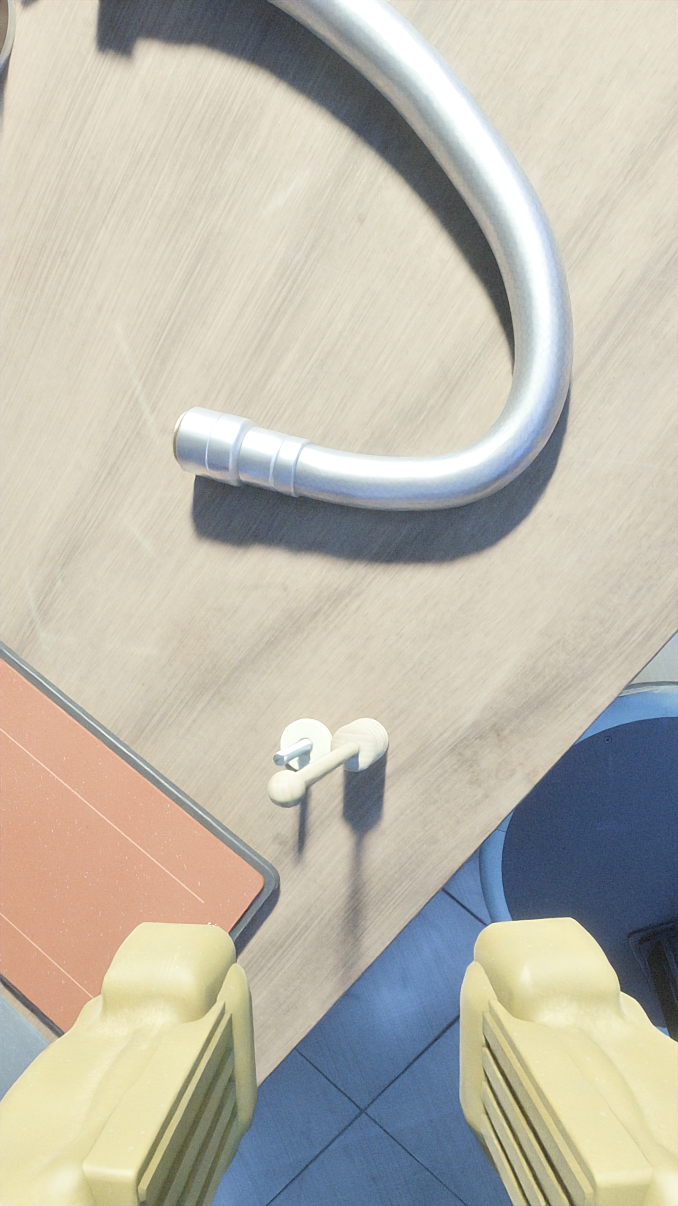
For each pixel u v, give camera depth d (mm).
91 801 371
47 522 364
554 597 294
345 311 302
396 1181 1218
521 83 269
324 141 294
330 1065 1222
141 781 360
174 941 95
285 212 303
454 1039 1143
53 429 354
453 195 282
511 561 297
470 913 1101
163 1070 80
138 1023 89
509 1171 86
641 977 839
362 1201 1246
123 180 323
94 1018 93
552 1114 73
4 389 360
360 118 288
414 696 319
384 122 285
